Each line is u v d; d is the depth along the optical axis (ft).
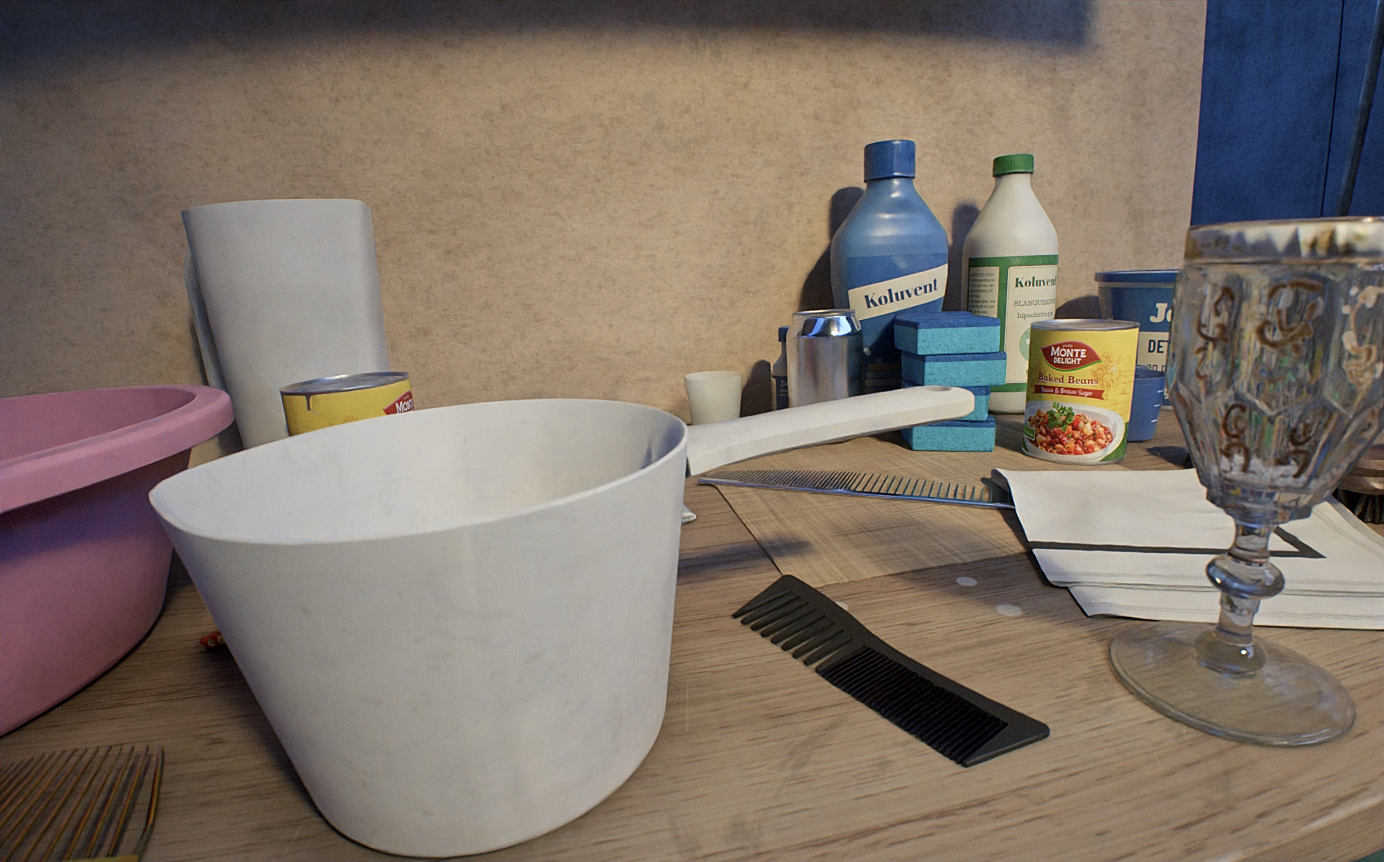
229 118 1.743
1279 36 6.798
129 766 0.686
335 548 0.423
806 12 2.000
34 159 1.657
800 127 2.084
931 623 0.909
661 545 0.594
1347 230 0.520
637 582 0.565
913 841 0.560
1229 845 0.522
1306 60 6.566
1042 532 1.138
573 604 0.509
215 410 0.929
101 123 1.675
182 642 0.953
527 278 2.021
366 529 0.816
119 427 1.198
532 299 2.040
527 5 1.835
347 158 1.834
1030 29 2.161
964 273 2.111
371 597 0.440
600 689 0.560
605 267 2.063
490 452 0.895
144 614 0.924
